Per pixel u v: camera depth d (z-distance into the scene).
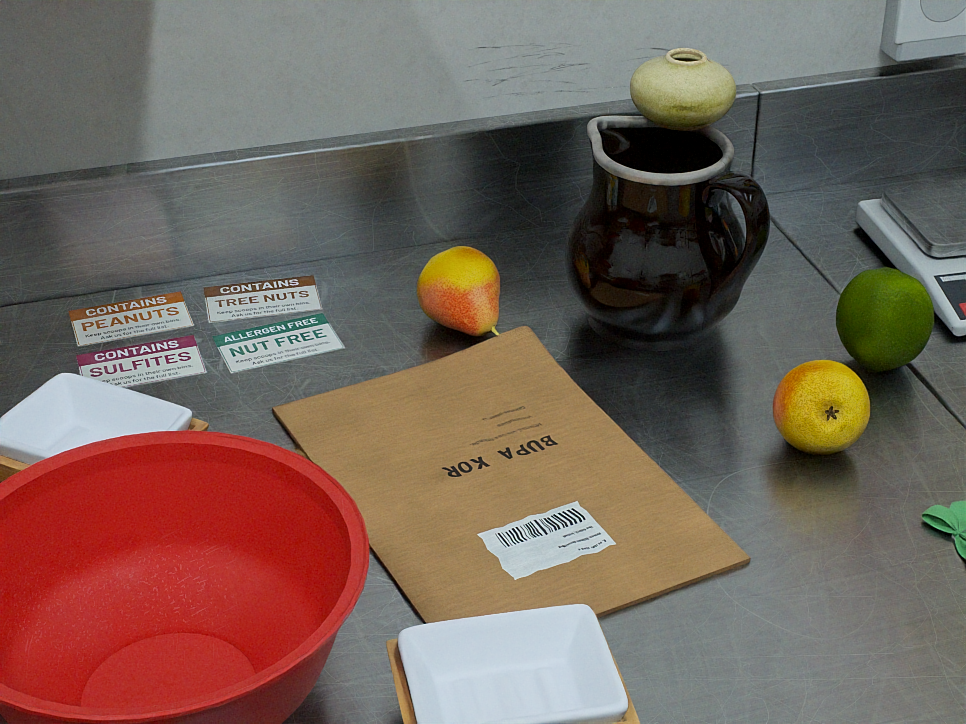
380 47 1.304
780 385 1.123
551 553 1.043
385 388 1.199
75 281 1.313
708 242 1.198
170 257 1.326
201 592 0.987
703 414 1.177
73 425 1.129
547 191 1.396
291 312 1.294
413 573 1.027
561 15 1.335
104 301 1.310
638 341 1.240
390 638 0.983
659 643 0.979
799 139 1.442
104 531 0.980
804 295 1.315
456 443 1.142
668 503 1.085
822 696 0.942
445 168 1.355
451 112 1.353
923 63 1.455
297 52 1.286
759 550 1.051
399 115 1.341
